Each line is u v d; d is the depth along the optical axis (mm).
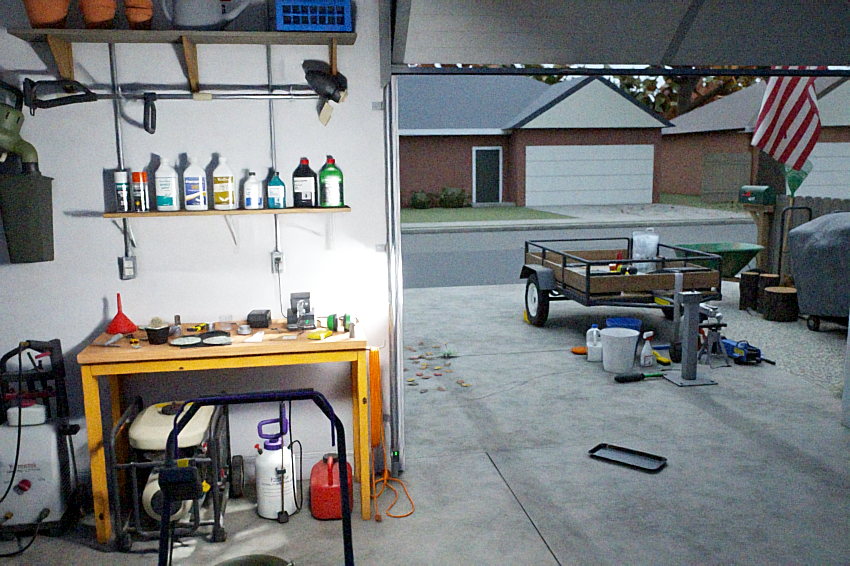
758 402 5043
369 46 3630
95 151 3505
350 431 3930
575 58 3706
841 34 3770
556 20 3479
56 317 3597
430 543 3242
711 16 3566
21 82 3406
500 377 5713
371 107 3678
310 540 3282
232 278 3703
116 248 3590
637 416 4803
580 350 6342
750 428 4561
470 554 3146
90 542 3293
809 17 3644
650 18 3533
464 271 11278
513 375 5761
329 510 3442
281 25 3303
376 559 3117
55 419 3398
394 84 3678
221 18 3342
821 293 6839
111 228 3572
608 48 3672
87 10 3213
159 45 3476
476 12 3385
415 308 8458
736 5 3524
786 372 5735
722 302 8548
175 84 3514
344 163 3701
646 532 3310
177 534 3150
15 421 3297
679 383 5454
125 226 3560
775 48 3804
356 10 3593
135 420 3343
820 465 4000
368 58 3638
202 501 3367
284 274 3741
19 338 3585
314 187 3576
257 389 3813
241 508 3598
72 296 3593
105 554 3189
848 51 3884
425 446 4348
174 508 3188
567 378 5661
